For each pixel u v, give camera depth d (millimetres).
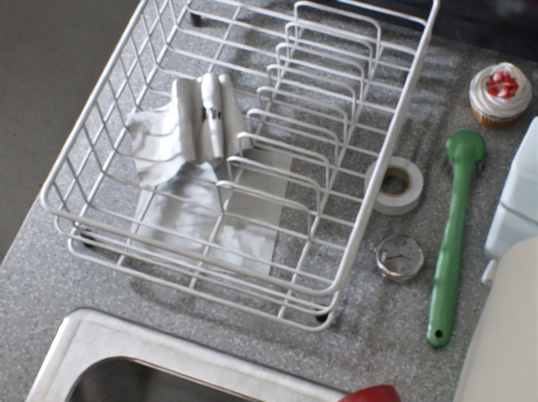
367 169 1178
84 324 1094
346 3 1250
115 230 1006
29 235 1148
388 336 1082
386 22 1254
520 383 466
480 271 1115
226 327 1091
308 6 1291
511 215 1027
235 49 1262
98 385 1105
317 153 1074
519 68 1239
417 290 1106
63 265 1130
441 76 1236
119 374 1105
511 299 500
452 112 1212
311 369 1067
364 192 1159
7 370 1074
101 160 1192
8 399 1059
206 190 1169
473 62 1245
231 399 1069
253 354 1076
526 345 476
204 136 1147
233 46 1264
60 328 1095
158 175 1148
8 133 2306
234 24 1280
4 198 2228
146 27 1161
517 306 493
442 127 1202
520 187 982
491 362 487
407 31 1269
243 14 1287
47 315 1102
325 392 1051
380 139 1197
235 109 1159
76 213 1160
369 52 1256
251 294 1026
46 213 1161
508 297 503
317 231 1142
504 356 481
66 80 2371
